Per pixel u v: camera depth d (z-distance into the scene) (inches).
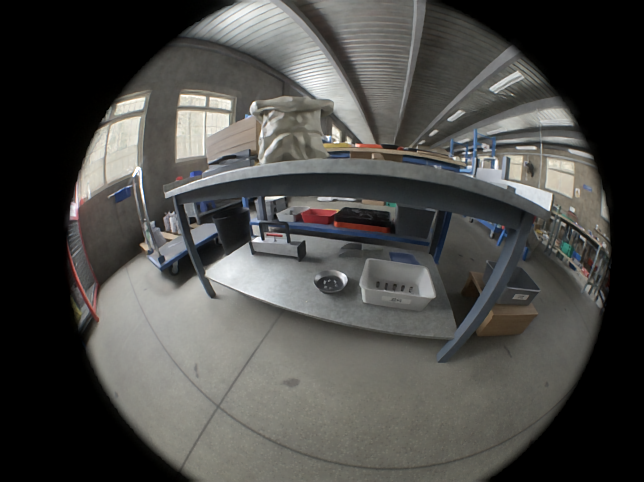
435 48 38.91
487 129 156.92
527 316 15.77
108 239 21.96
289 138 12.34
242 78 68.14
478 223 90.59
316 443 9.86
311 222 52.87
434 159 30.60
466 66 43.65
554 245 47.03
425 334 17.63
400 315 20.78
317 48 63.44
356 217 48.56
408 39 38.82
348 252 34.21
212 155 19.96
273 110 10.86
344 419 12.93
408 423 11.51
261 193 13.86
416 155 31.52
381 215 51.45
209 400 11.49
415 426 10.90
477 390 12.55
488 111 102.06
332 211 56.33
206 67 32.93
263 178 13.06
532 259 45.78
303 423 12.16
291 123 11.77
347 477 5.50
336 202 113.68
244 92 79.52
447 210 10.28
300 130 12.26
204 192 15.89
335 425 12.19
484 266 41.93
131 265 34.88
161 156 44.74
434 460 5.46
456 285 34.67
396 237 44.04
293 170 10.53
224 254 46.66
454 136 254.73
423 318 19.97
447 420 10.30
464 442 6.11
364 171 9.41
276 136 12.27
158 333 17.20
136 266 35.00
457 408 11.36
